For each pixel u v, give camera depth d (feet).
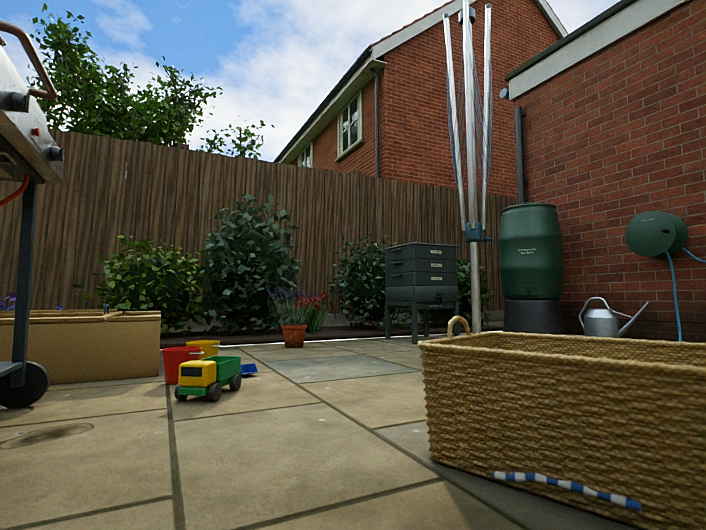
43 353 5.039
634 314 10.138
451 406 2.523
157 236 12.198
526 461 2.203
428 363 2.626
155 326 5.617
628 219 10.349
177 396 4.206
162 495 2.196
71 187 11.317
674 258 9.392
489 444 2.340
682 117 9.340
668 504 1.765
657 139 9.800
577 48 11.694
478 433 2.400
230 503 2.107
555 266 10.852
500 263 11.769
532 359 2.159
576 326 11.540
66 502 2.126
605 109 10.986
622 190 10.508
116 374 5.366
